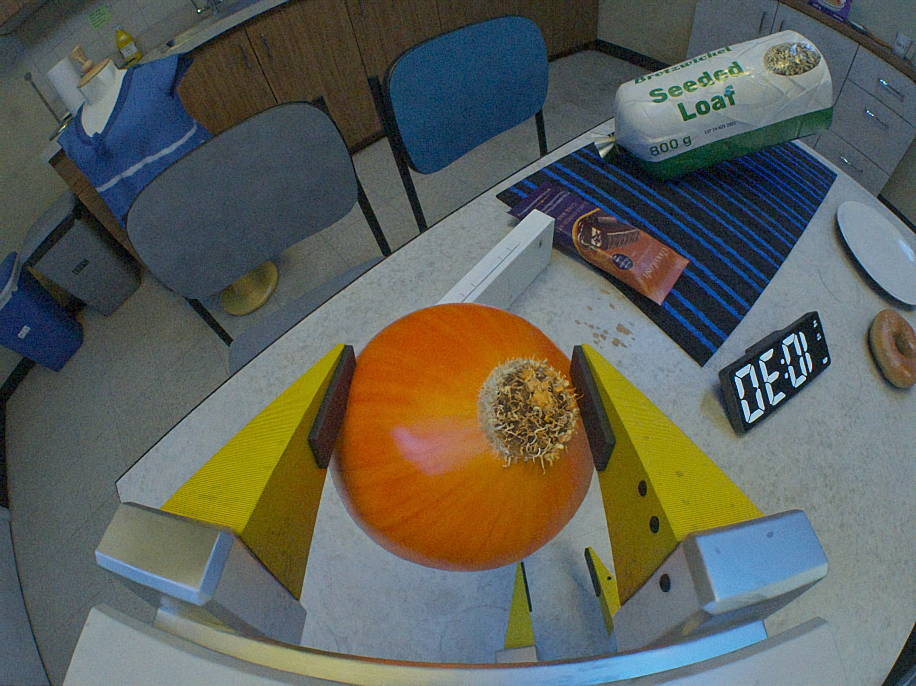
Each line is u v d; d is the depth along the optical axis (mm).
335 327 409
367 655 252
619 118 409
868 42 666
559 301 391
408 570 286
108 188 774
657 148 394
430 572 283
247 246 686
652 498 52
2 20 401
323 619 269
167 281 612
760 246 390
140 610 870
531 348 94
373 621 266
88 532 1015
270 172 608
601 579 195
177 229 573
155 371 1341
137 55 1060
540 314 386
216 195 583
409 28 1434
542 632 249
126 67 982
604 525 284
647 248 372
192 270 639
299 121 565
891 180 1131
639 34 1905
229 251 668
